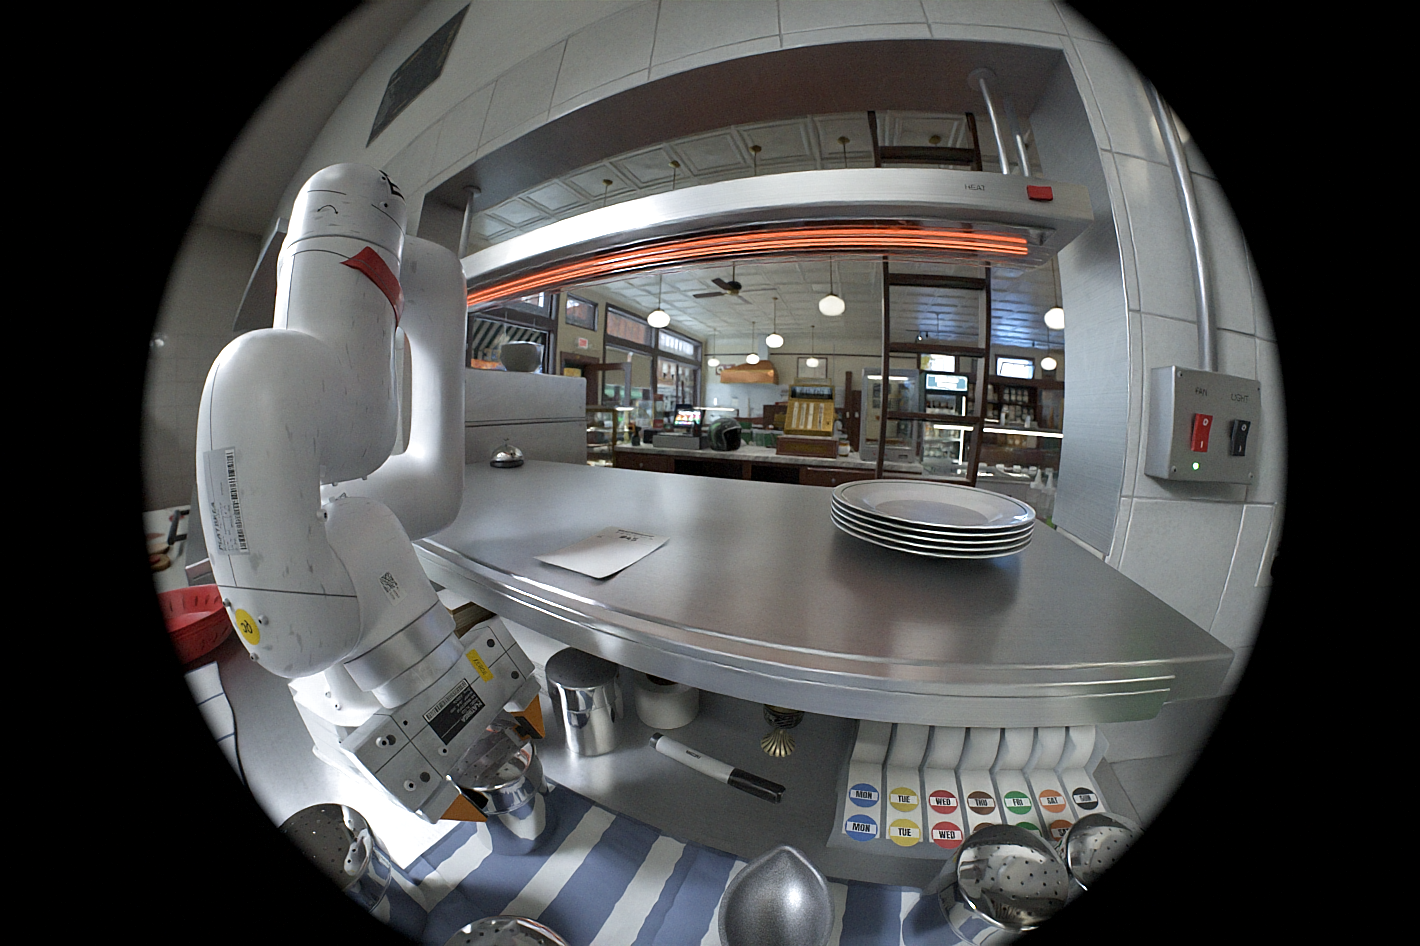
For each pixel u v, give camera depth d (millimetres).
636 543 387
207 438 79
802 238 436
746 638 225
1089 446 339
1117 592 217
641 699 340
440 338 275
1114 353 283
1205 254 178
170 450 1320
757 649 215
